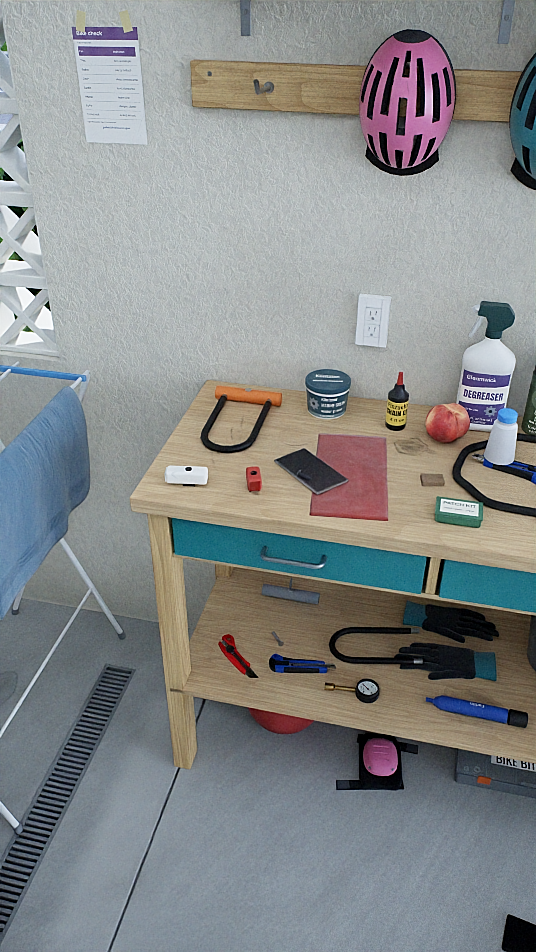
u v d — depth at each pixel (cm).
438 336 172.8
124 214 173.9
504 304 158.0
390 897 176.5
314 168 158.9
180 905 174.7
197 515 149.6
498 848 186.2
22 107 165.8
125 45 154.0
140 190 170.0
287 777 201.8
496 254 160.0
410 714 179.8
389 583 152.1
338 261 168.6
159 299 183.7
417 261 164.6
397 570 149.8
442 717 179.2
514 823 191.6
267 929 170.6
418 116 138.7
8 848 185.5
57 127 166.5
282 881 179.3
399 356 177.6
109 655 236.1
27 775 201.8
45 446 169.2
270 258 171.8
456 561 145.3
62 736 211.8
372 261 166.8
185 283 179.9
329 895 176.8
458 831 189.7
